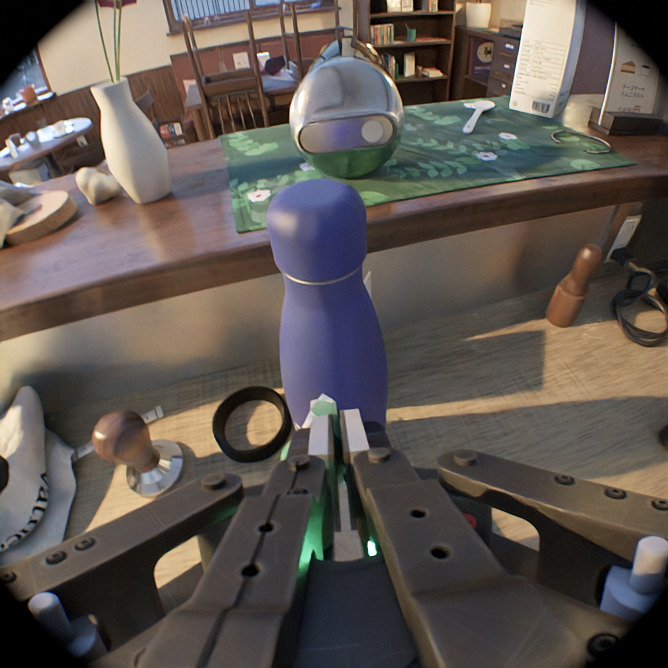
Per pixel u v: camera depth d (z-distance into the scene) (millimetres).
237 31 2705
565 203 358
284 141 466
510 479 67
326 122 305
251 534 50
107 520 308
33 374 348
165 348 373
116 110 310
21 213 348
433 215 329
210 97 2011
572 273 383
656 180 366
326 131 310
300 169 399
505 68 2549
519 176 357
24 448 302
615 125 428
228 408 371
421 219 329
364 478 74
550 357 397
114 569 52
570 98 564
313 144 319
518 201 342
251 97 2075
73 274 299
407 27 2821
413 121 485
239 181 391
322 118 303
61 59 2429
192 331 366
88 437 369
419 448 339
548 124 465
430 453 335
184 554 288
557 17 393
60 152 2942
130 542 56
